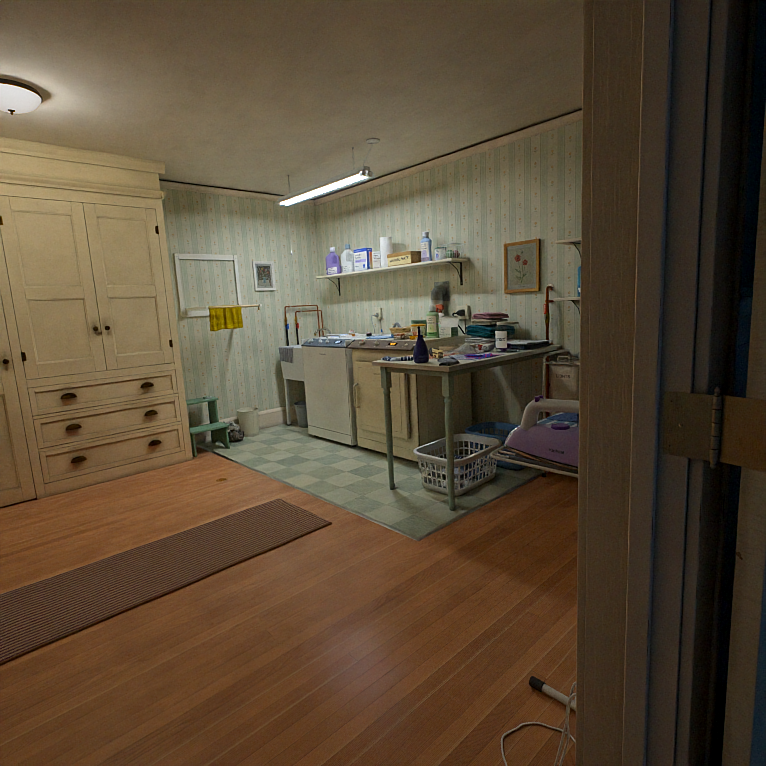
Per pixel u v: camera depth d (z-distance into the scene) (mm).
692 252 633
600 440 759
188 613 2049
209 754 1386
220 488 3500
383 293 4866
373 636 1843
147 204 3820
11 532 2949
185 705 1565
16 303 3311
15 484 3395
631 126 663
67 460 3596
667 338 669
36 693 1651
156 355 3957
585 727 854
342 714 1497
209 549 2586
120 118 2974
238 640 1862
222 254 4778
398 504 3048
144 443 3955
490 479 3352
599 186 704
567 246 3433
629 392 716
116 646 1866
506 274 3801
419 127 3404
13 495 3385
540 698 1516
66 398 3532
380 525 2770
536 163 3509
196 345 4675
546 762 1307
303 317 5475
